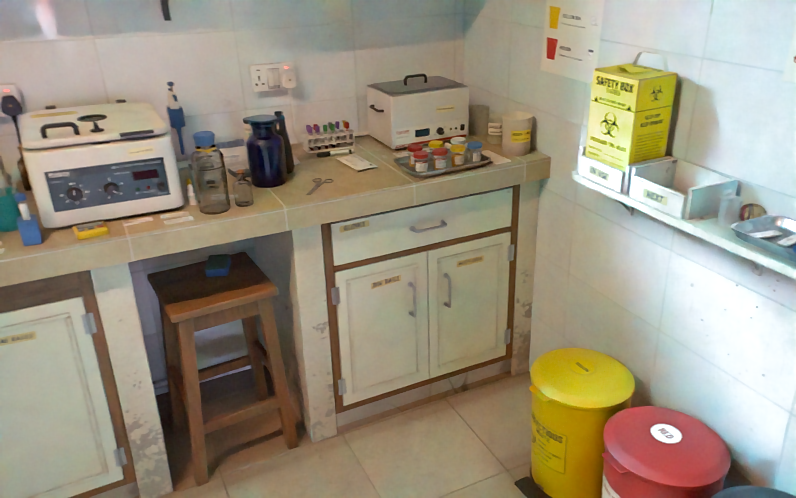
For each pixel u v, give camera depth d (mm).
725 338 1832
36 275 1743
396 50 2564
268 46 2356
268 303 2146
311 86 2471
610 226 2132
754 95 1616
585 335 2360
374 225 2174
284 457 2329
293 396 2512
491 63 2534
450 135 2473
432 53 2633
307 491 2192
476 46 2602
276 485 2218
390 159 2331
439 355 2492
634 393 2198
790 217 1598
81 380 1940
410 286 2321
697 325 1906
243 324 2432
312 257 2118
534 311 2611
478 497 2157
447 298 2416
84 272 1839
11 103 2052
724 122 1699
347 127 2434
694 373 1954
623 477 1746
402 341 2397
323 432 2388
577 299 2357
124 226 1851
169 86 2191
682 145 1824
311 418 2343
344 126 2456
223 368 2458
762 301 1709
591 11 2023
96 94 2185
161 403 2605
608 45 1990
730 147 1698
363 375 2375
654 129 1787
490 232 2393
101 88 2185
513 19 2365
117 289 1892
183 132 2284
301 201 1995
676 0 1757
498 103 2544
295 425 2471
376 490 2191
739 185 1697
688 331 1940
